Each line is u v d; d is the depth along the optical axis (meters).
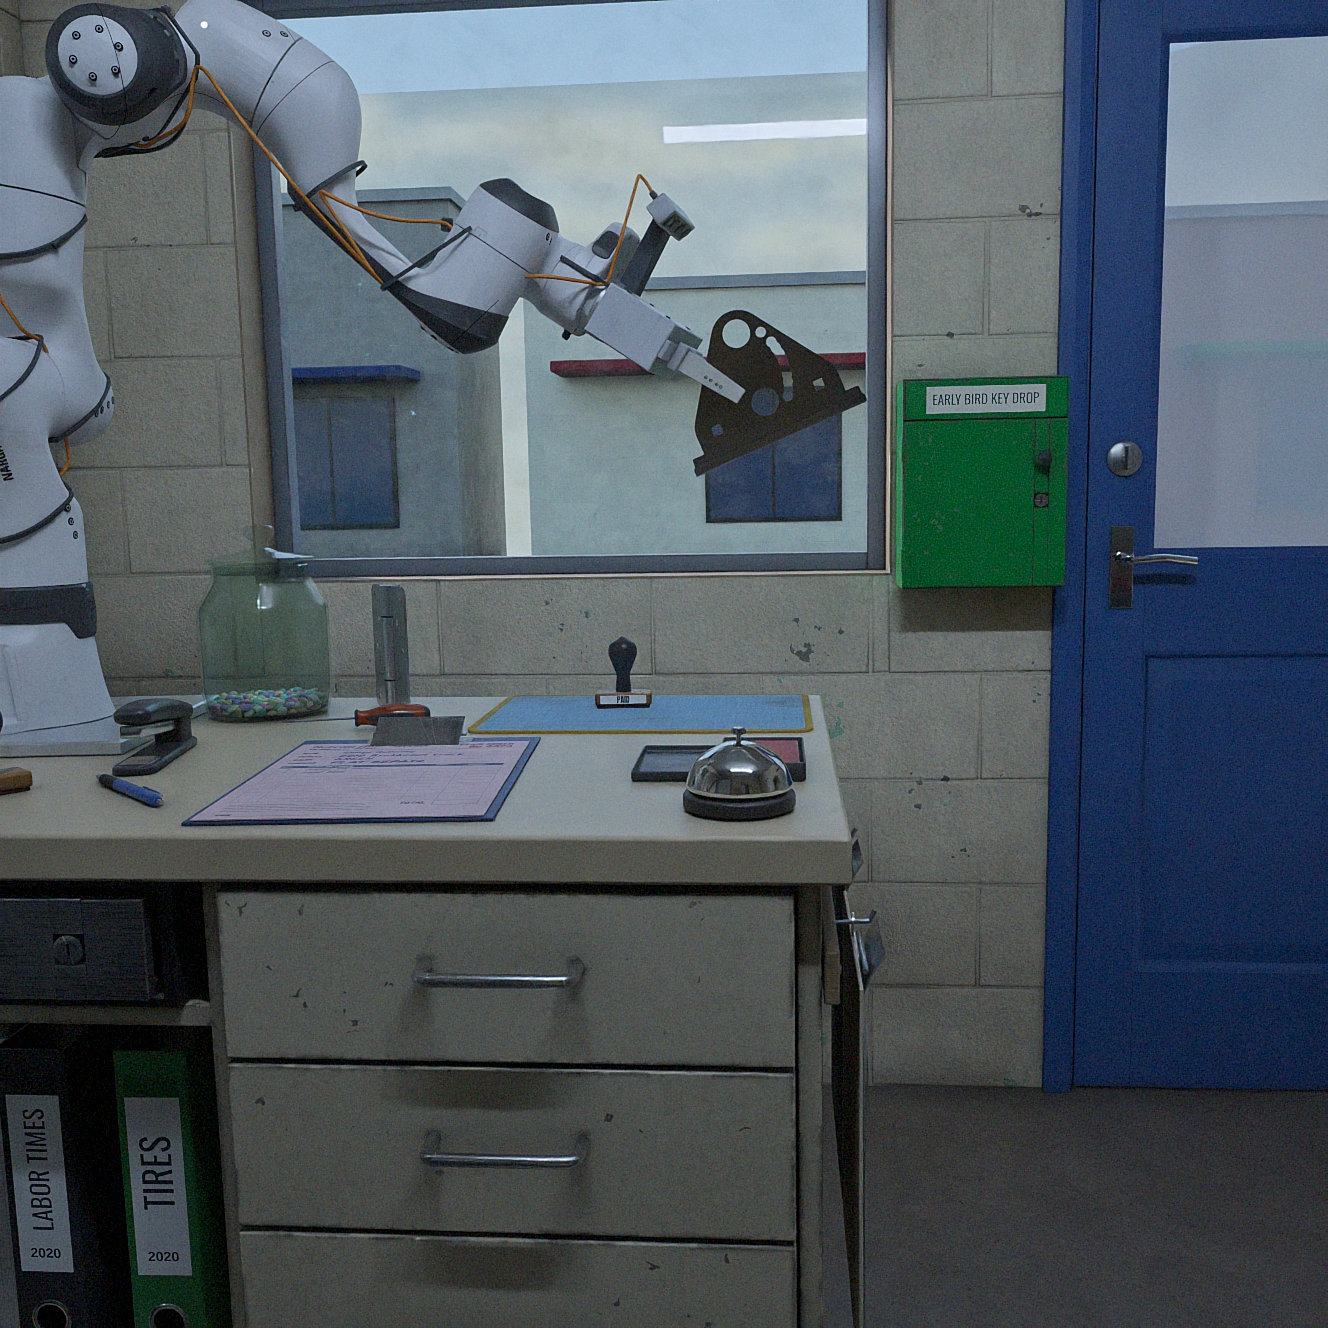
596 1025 0.910
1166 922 2.394
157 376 2.400
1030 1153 2.218
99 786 1.070
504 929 0.906
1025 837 2.388
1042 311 2.258
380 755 1.153
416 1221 0.942
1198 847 2.370
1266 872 2.367
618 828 0.906
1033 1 2.190
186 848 0.912
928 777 2.387
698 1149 0.917
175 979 0.948
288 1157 0.943
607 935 0.900
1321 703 2.317
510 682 2.425
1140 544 2.301
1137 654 2.328
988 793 2.382
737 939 0.893
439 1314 0.951
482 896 0.904
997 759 2.372
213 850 0.911
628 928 0.898
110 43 1.155
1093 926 2.402
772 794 0.923
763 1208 0.919
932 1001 2.445
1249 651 2.312
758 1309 0.930
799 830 0.892
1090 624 2.327
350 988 0.921
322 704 1.410
